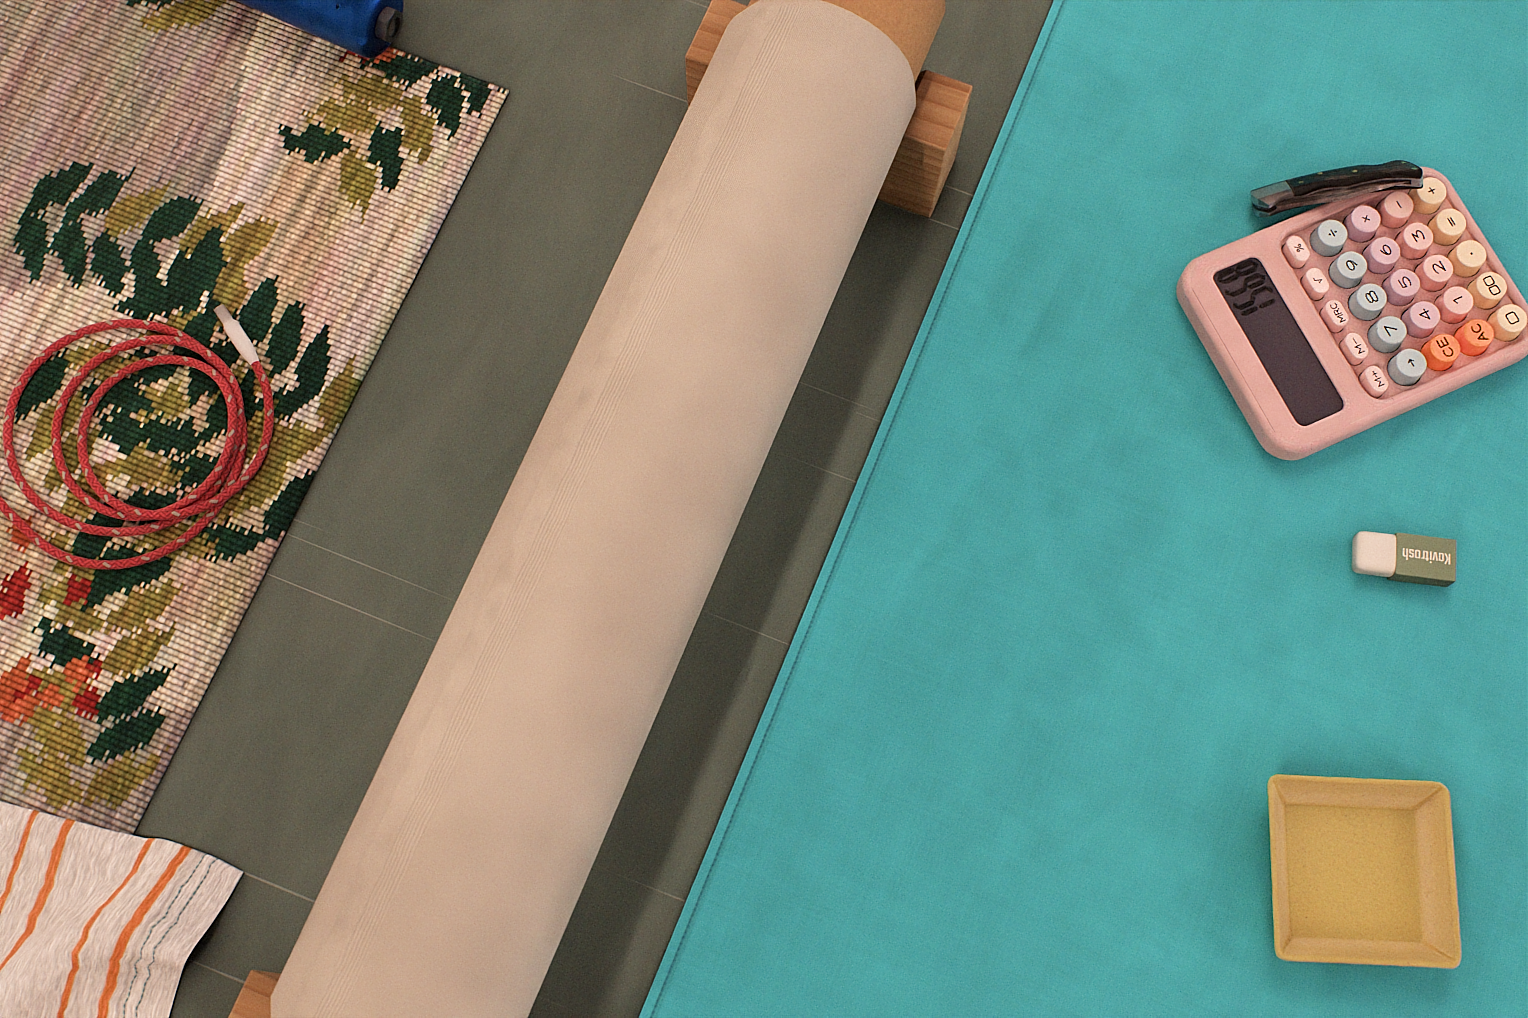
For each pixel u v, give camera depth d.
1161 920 0.829
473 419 0.901
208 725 0.853
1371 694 0.862
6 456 0.885
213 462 0.890
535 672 0.713
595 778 0.721
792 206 0.782
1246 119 0.956
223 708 0.856
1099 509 0.889
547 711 0.710
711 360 0.757
